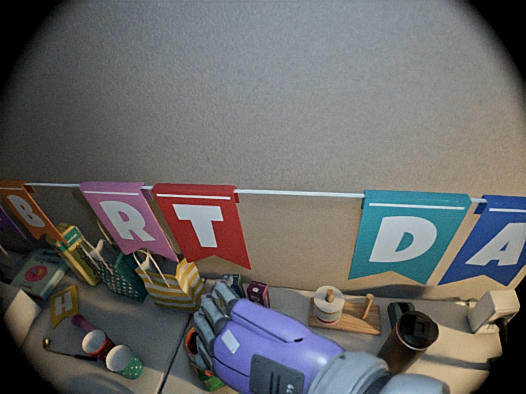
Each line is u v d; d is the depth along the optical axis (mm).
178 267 668
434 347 596
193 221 322
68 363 637
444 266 639
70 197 768
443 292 709
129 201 321
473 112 394
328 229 634
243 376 173
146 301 800
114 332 717
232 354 178
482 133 412
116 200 325
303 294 772
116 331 720
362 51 379
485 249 259
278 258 748
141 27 413
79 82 502
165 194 298
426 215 246
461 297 709
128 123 548
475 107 388
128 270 740
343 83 416
